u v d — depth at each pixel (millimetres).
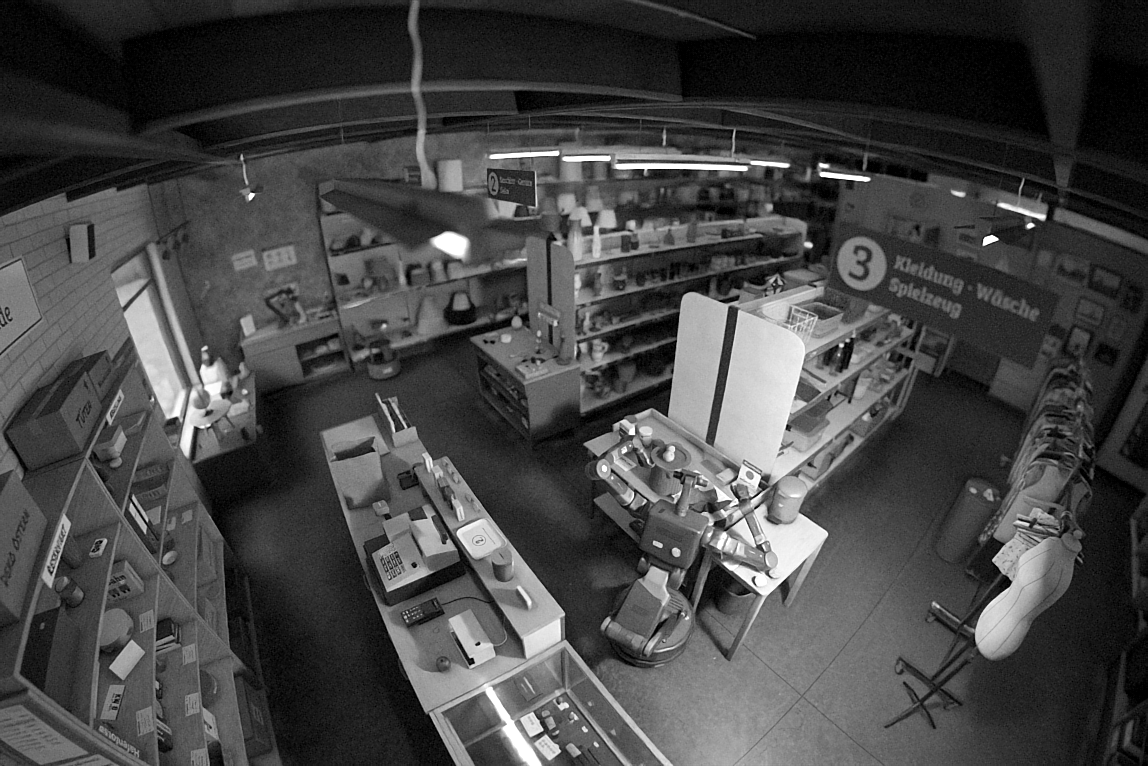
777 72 1055
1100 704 1489
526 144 6428
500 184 2664
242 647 2176
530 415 4108
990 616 1457
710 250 5182
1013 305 779
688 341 3034
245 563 3026
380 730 2079
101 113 455
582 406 4684
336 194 1585
